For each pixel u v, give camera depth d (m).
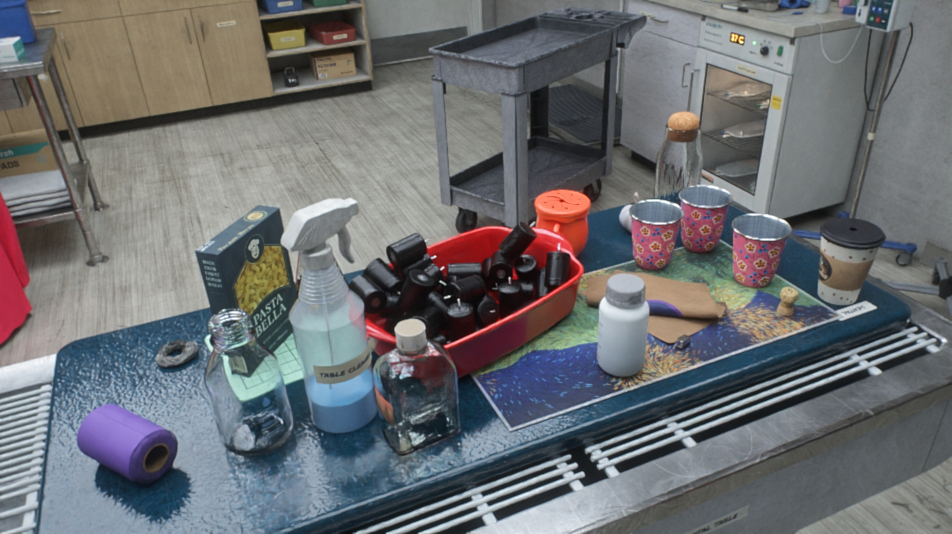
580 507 0.799
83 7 4.371
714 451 0.862
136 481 0.796
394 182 3.891
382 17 5.792
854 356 1.015
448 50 2.993
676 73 3.373
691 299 1.049
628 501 0.803
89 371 1.005
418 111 4.911
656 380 0.931
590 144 4.109
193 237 3.436
